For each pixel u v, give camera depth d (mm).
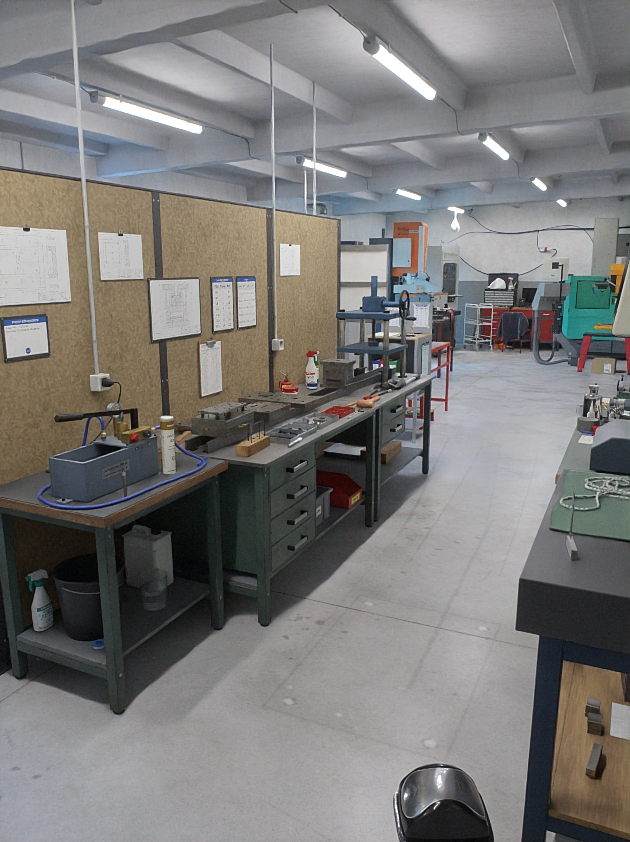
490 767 2231
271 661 2852
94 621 2613
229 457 3017
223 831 1977
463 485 5165
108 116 5823
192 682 2706
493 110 5320
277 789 2141
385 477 4709
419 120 5580
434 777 1686
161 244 3425
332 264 5337
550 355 12869
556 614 1585
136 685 2685
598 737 2047
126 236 3182
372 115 5737
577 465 2698
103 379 3056
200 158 6536
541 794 1768
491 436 6669
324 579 3609
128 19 3082
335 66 4664
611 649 1545
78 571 2791
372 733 2402
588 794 1821
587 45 4234
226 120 5807
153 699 2597
